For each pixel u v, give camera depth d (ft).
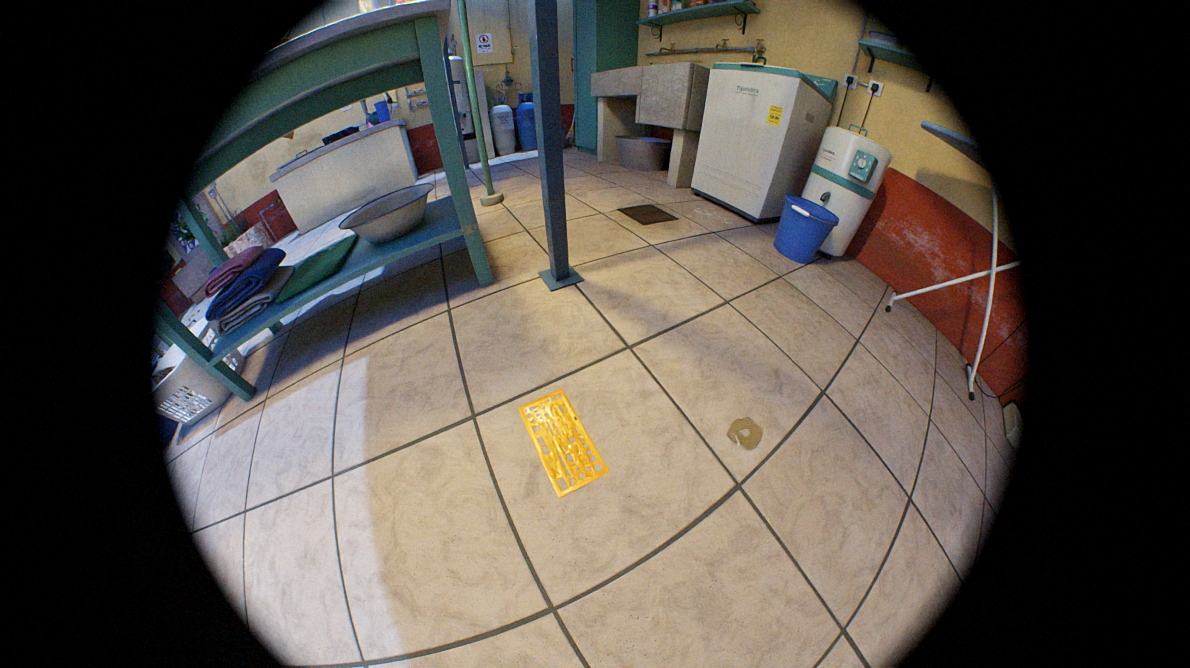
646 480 1.447
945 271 2.050
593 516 1.316
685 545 1.189
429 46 0.914
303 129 4.451
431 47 0.926
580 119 7.538
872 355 2.056
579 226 3.651
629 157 6.186
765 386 1.857
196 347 0.922
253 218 4.961
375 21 0.567
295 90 0.608
